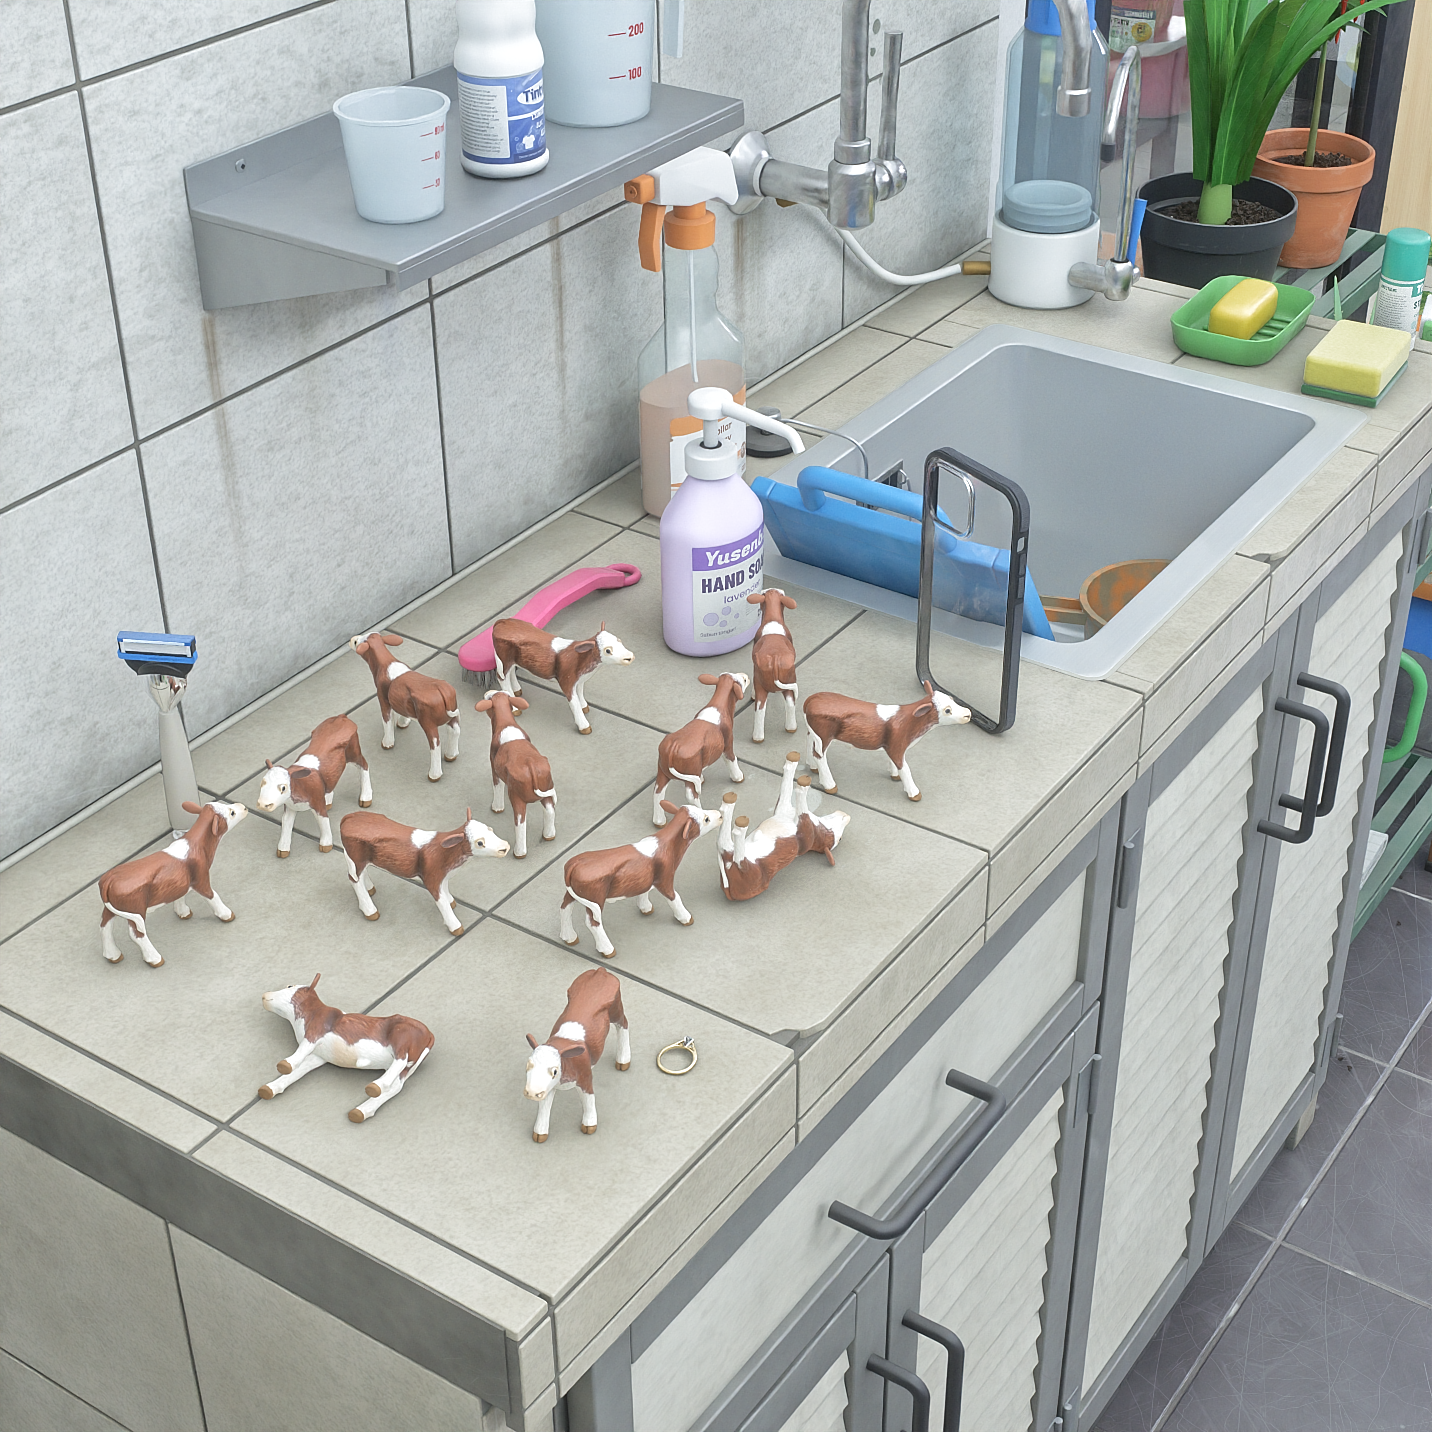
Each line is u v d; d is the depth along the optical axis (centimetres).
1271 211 212.0
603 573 150.5
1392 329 180.5
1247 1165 206.0
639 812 131.1
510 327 151.0
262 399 133.3
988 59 195.8
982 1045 139.2
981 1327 154.7
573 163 129.3
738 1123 110.5
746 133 167.2
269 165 127.8
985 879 128.0
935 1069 133.8
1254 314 183.4
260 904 124.1
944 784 133.2
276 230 120.9
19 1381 131.5
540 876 126.0
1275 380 180.3
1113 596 186.5
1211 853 166.8
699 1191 109.0
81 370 121.1
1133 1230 179.8
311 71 128.6
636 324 163.2
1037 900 137.6
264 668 140.7
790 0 167.3
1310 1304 211.3
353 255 118.3
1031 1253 159.6
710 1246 113.1
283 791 123.0
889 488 141.7
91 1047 114.3
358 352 139.2
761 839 122.6
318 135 130.3
